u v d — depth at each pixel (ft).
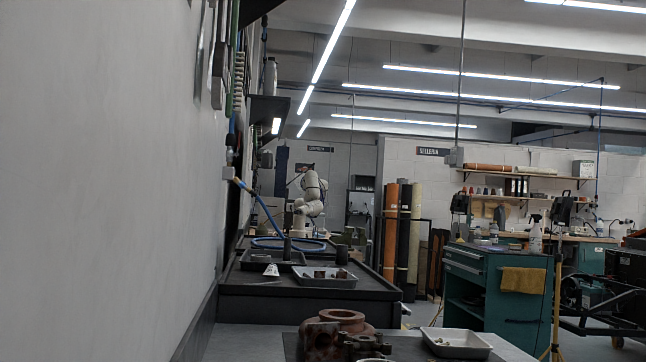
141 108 1.305
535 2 19.002
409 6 18.451
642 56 19.520
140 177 1.343
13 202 0.667
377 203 22.969
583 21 19.207
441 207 23.324
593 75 35.768
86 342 0.998
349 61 31.556
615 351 15.406
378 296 4.271
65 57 0.804
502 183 23.674
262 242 8.272
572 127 42.509
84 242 0.946
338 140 53.299
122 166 1.165
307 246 8.087
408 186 21.587
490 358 3.479
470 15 18.708
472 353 3.393
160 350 1.813
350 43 33.839
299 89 32.898
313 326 3.170
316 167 37.911
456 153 14.467
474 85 34.464
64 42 0.796
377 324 4.287
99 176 1.007
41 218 0.755
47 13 0.731
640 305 13.766
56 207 0.807
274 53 33.255
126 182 1.208
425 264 23.061
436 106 34.140
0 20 0.607
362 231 10.000
